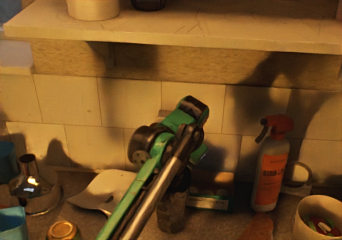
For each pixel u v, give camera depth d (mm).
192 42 577
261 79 872
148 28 589
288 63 846
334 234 851
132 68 871
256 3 721
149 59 857
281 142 831
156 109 922
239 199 978
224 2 719
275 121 797
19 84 901
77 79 886
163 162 447
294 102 893
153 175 437
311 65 846
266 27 613
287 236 885
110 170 990
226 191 971
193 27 600
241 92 885
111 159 1020
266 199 916
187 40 576
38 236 857
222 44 577
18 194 880
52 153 1017
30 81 894
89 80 886
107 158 1018
